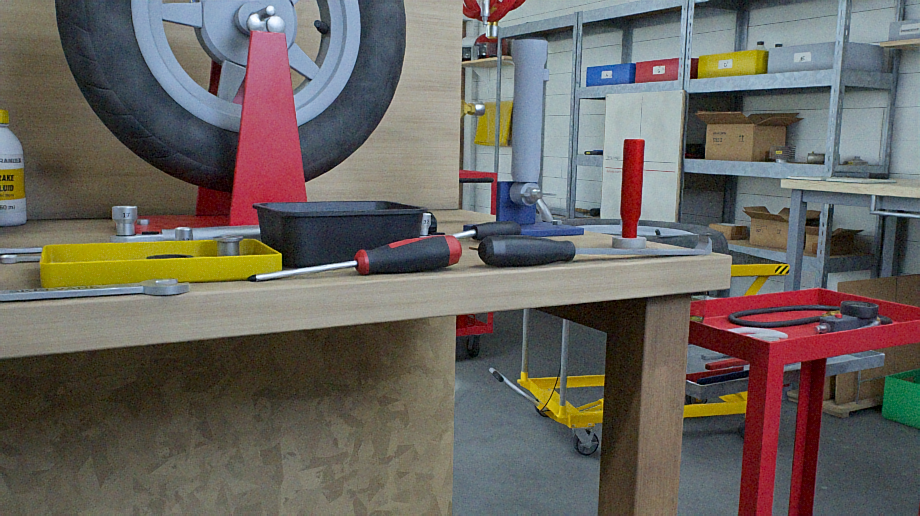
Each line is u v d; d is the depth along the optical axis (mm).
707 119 4121
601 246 1002
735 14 4390
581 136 5591
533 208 1146
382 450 1476
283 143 979
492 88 6545
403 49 1108
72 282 650
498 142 5826
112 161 1190
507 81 6351
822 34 3940
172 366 1273
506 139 6109
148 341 641
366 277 741
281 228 774
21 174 1075
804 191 3251
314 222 773
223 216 1121
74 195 1172
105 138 1181
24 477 1191
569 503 2364
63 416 1206
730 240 4157
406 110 1407
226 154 999
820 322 1217
